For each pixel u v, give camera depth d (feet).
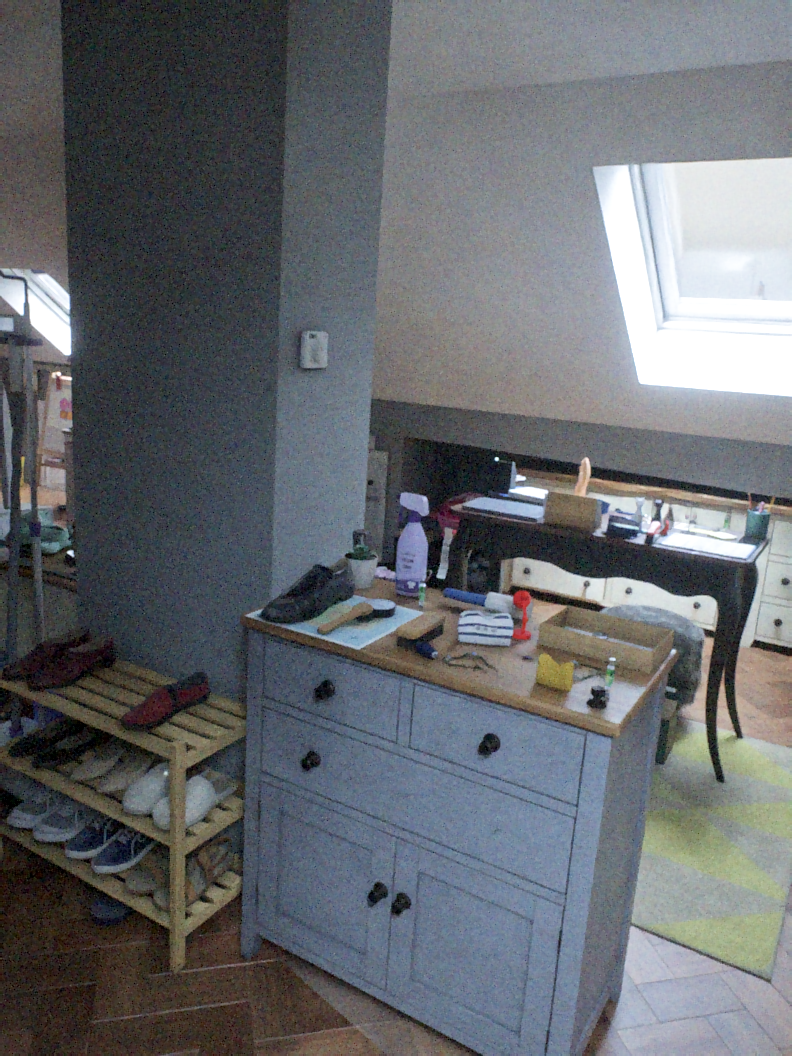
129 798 6.461
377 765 5.581
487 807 5.180
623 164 9.708
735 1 6.687
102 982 6.253
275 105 5.814
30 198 15.316
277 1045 5.804
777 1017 6.331
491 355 14.282
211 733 6.354
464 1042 5.584
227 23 5.909
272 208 5.972
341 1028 5.979
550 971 5.139
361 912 5.912
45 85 10.522
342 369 6.902
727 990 6.568
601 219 10.593
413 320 14.215
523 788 5.024
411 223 12.015
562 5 6.986
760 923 7.334
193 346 6.585
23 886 7.235
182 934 6.361
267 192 5.971
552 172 10.210
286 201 5.949
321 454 6.852
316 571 6.137
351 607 6.217
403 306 13.954
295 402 6.436
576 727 4.772
